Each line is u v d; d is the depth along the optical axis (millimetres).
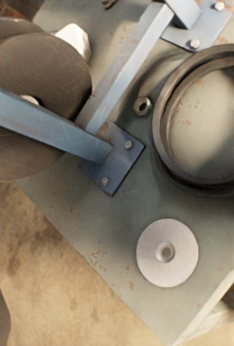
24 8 2415
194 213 546
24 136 574
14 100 467
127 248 595
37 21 861
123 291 582
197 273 523
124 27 702
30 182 750
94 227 640
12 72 501
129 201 612
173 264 542
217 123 556
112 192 628
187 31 615
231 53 549
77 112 619
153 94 632
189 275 525
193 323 523
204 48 590
